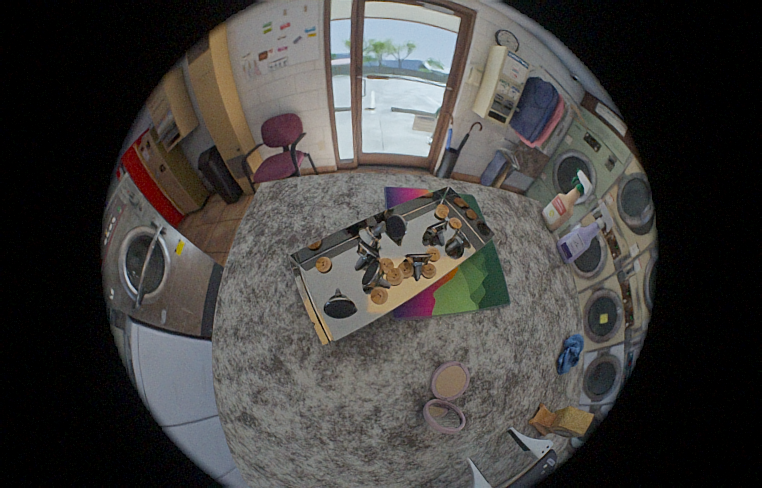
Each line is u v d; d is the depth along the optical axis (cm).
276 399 17.7
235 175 132.3
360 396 20.0
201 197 144.0
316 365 21.9
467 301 27.8
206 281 82.9
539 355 21.6
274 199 37.9
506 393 18.7
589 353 52.7
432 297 28.1
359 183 41.2
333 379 21.1
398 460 13.1
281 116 100.9
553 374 18.1
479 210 39.3
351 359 22.9
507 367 21.5
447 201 37.9
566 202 29.8
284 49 44.0
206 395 42.1
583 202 84.5
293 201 37.6
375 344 24.3
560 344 21.8
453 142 144.3
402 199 38.6
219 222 142.1
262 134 109.1
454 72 78.7
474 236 33.6
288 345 22.9
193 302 65.6
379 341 24.6
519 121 84.6
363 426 17.2
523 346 23.3
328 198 38.2
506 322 26.1
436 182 43.6
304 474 8.7
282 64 57.5
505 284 29.6
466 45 45.5
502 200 43.5
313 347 23.3
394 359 23.3
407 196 39.3
